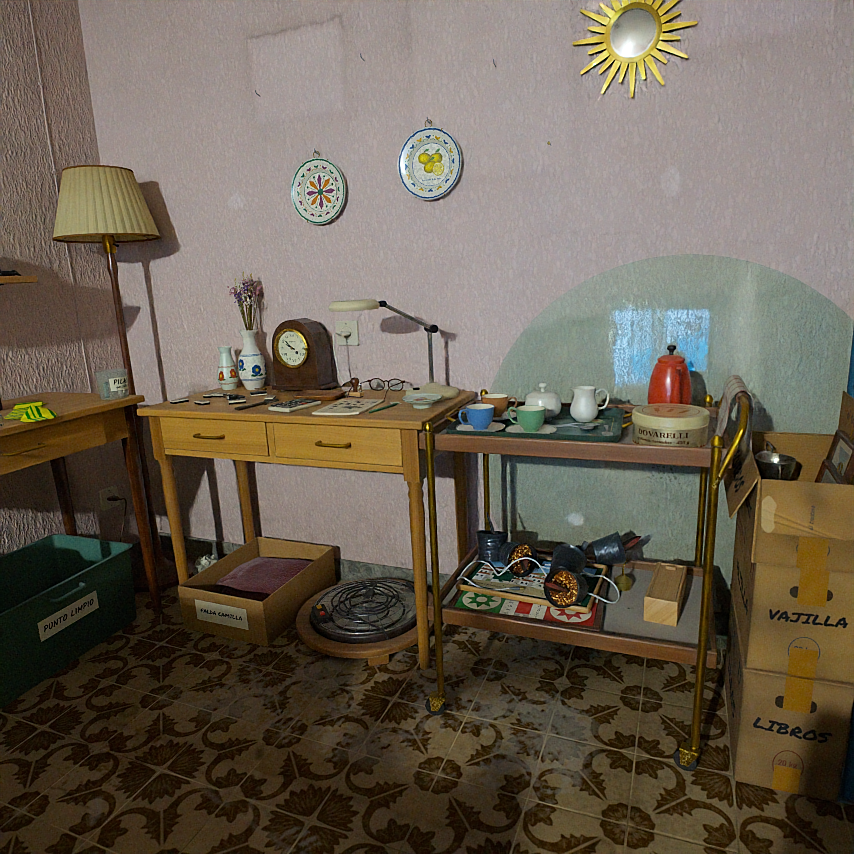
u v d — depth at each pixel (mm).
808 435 1405
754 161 1490
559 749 1391
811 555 1115
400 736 1456
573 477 1849
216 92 2000
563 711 1514
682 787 1267
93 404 1783
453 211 1799
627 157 1594
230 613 1877
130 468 1929
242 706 1586
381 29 1754
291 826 1219
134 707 1597
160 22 2018
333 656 1788
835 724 1166
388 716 1527
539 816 1217
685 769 1307
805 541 1114
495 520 1980
